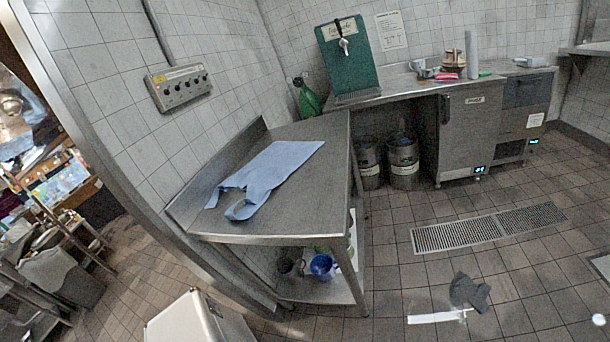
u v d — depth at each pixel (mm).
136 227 2423
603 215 459
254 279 680
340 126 768
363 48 962
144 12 406
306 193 476
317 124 881
